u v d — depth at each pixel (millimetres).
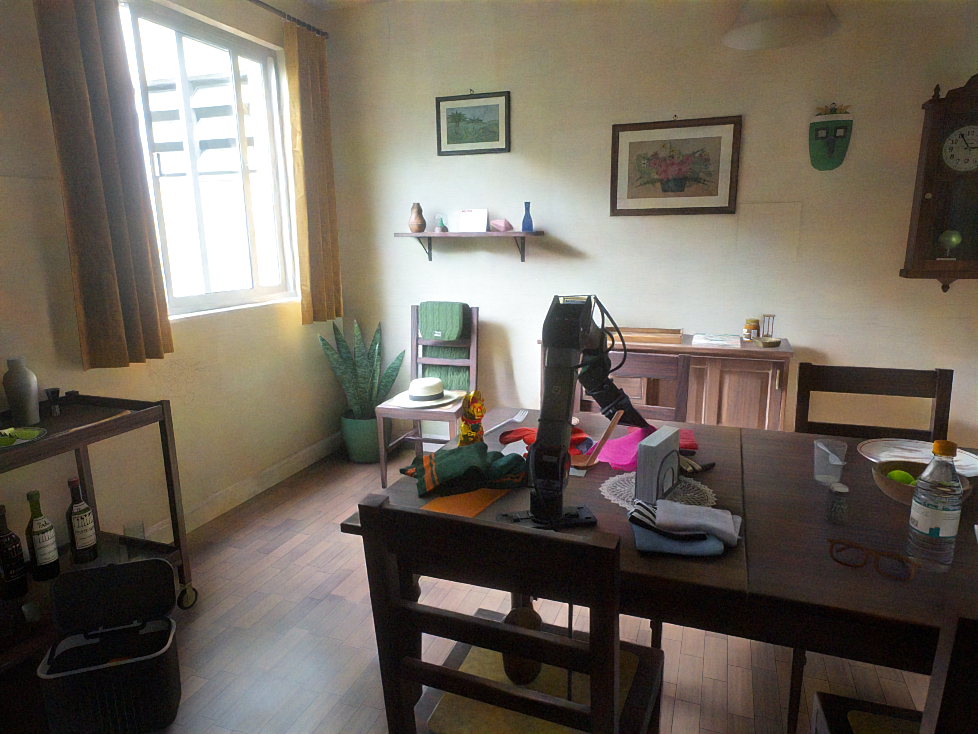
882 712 1162
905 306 2871
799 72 2827
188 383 2820
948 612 691
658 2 2961
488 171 3401
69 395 2248
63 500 2322
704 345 2870
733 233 3051
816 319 3005
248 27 3032
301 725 1736
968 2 2586
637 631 2120
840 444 1664
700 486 1395
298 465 3570
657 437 1329
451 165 3466
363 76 3535
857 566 1056
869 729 1118
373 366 3540
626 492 1371
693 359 2896
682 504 1211
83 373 2360
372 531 957
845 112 2781
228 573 2512
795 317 3033
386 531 957
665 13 2960
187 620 2213
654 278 3219
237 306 3119
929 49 2657
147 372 2618
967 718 698
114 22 2245
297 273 3537
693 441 1685
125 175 2357
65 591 1748
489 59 3279
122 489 2545
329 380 3823
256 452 3261
